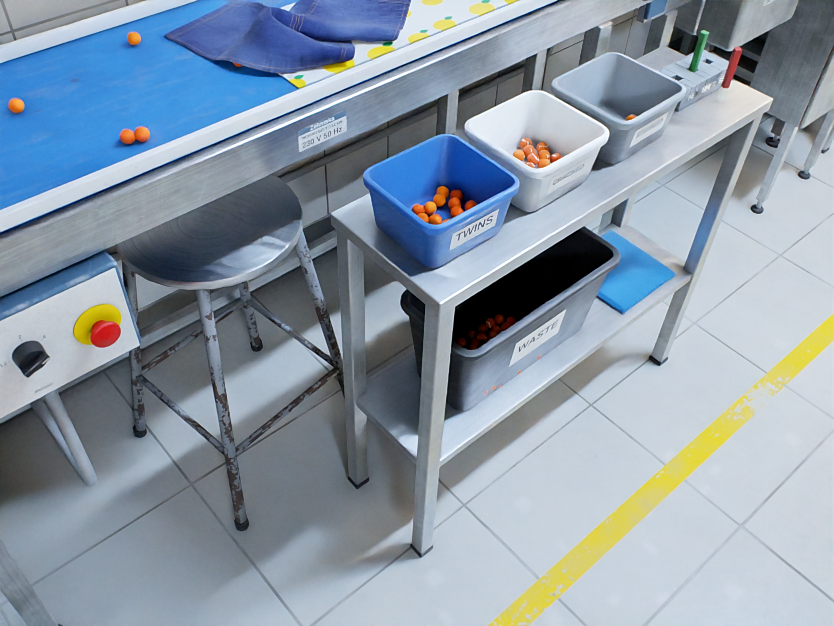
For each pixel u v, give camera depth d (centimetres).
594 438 180.1
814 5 196.1
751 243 227.4
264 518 163.9
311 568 156.9
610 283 169.6
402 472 172.4
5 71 117.9
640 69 133.6
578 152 115.9
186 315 175.8
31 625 136.4
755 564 160.7
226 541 160.2
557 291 163.6
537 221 118.9
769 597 156.0
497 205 110.2
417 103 127.8
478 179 116.9
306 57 118.3
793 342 202.1
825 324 206.6
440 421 128.9
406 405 147.3
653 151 132.1
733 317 207.3
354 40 126.9
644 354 197.6
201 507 165.1
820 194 244.0
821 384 193.0
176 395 184.3
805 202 241.1
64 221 97.1
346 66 121.5
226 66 121.0
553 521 165.6
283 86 117.7
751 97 144.5
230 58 119.3
